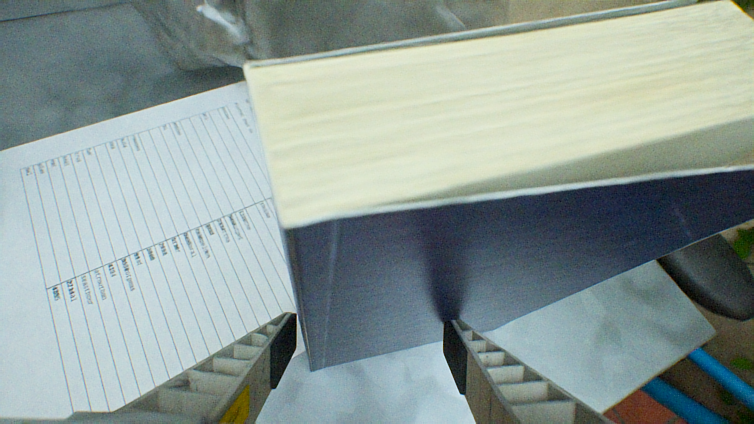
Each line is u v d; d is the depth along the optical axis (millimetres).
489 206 53
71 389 184
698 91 67
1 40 290
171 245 225
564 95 62
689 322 240
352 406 195
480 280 95
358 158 51
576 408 89
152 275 215
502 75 63
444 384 205
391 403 197
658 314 241
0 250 212
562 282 124
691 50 74
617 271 124
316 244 52
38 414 177
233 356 119
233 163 259
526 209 57
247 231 235
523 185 59
